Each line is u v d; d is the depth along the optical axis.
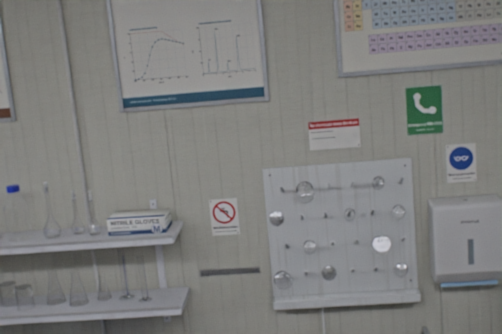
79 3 2.964
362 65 2.928
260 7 2.904
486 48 2.881
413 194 3.011
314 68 2.949
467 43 2.882
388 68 2.923
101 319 3.215
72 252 3.183
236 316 3.189
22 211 3.161
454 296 3.101
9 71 3.041
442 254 2.932
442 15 2.867
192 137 3.042
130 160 3.081
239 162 3.050
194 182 3.081
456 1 2.853
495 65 2.897
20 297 3.219
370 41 2.907
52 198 3.140
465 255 2.926
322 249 3.084
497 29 2.863
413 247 3.055
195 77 2.986
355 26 2.900
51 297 3.185
